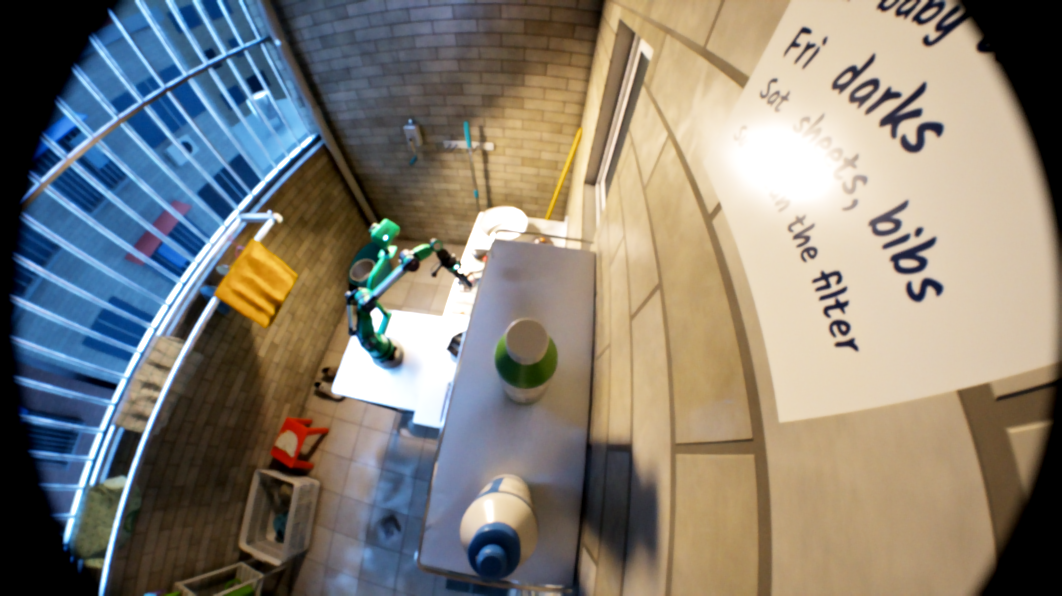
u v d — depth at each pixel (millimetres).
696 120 142
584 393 350
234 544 933
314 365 1730
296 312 1518
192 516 739
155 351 573
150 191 589
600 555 193
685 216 156
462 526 162
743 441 84
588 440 323
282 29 800
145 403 529
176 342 674
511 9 849
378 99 1243
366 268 2051
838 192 55
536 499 284
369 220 2087
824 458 51
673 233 172
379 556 1234
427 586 1182
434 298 2129
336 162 1551
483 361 363
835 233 57
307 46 926
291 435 1326
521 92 1201
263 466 1238
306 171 1374
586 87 1140
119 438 486
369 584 1140
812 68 56
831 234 58
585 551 234
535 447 313
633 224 266
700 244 137
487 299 410
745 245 98
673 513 115
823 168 59
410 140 1422
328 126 1380
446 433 314
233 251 1011
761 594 53
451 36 959
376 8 818
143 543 480
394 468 1508
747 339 93
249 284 814
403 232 2336
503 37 961
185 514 707
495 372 357
